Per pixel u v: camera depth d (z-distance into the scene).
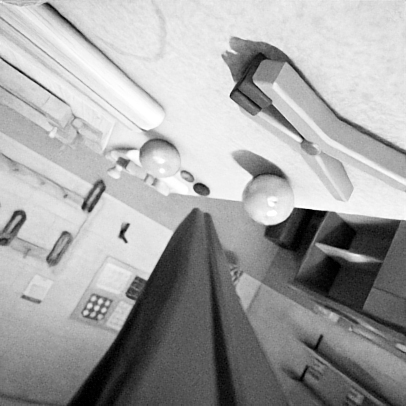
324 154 0.174
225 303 0.052
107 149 0.739
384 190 0.198
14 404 1.930
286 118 0.150
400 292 1.417
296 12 0.111
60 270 2.012
